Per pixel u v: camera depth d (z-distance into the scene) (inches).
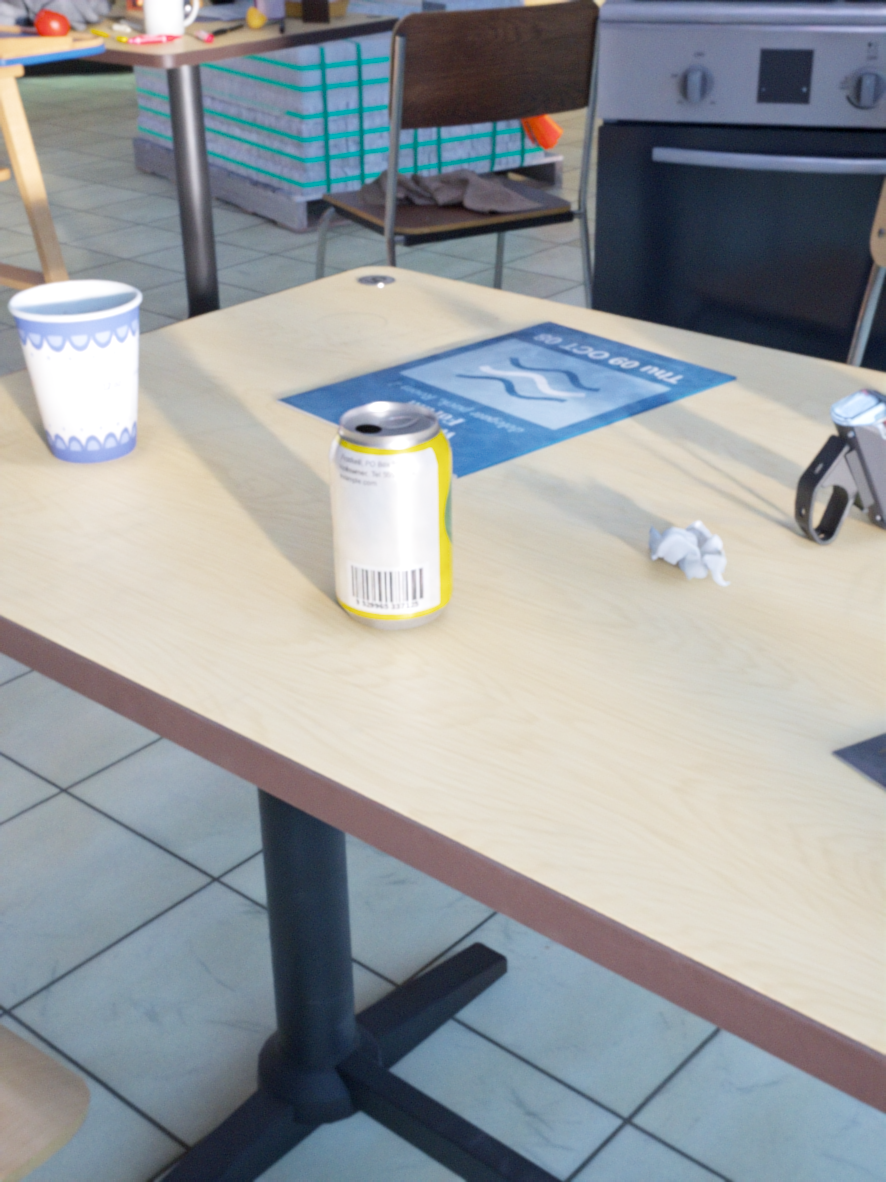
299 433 44.72
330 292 57.75
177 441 44.31
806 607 34.51
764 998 23.31
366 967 67.80
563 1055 62.83
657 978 24.66
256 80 186.91
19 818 78.36
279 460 42.88
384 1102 56.27
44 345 41.07
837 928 24.67
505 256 174.78
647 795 28.07
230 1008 65.64
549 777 28.64
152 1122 60.02
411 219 116.35
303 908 54.24
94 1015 65.42
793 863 26.20
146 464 42.78
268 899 55.08
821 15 77.22
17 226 191.36
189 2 141.78
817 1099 60.50
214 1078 62.04
